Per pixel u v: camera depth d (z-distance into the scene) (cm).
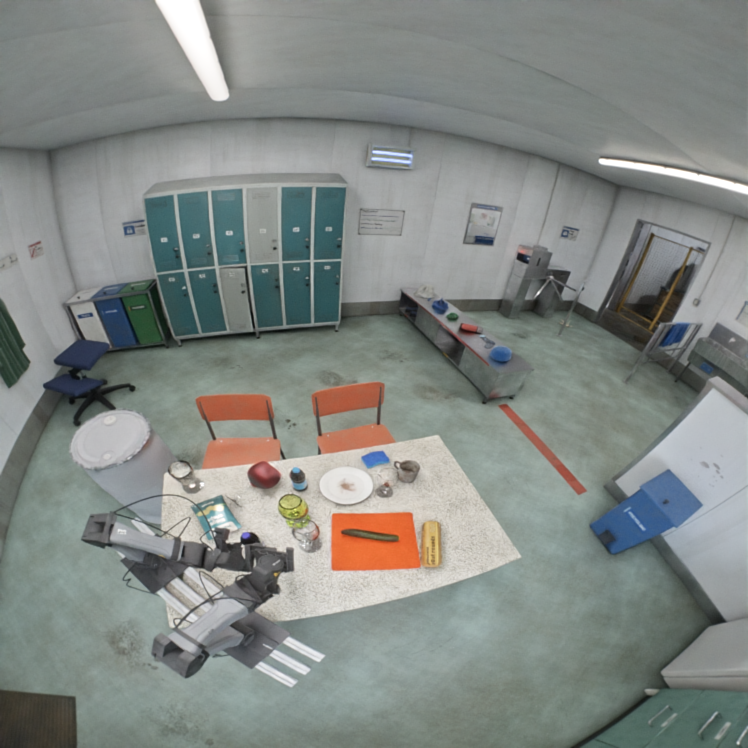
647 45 32.7
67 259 237.3
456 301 448.6
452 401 283.4
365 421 253.0
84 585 103.2
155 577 73.1
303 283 318.5
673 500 129.3
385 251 363.3
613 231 408.5
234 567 66.1
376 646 110.1
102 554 125.0
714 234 260.2
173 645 35.5
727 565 101.0
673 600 116.4
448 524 110.3
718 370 278.8
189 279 274.4
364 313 419.2
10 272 150.6
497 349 268.5
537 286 471.4
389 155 275.1
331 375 301.6
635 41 33.0
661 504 127.8
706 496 128.2
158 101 114.1
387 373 312.0
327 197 260.0
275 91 135.9
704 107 53.8
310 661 98.8
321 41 67.1
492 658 102.9
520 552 162.1
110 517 54.7
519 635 114.3
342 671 95.5
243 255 276.7
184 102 129.1
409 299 421.1
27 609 72.6
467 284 432.5
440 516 113.3
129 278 284.4
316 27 54.2
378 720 69.9
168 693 63.6
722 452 122.0
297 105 176.8
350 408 177.0
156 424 223.7
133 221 243.1
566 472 218.6
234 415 160.3
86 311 255.6
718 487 121.6
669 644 88.4
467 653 106.6
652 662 80.7
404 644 111.8
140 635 89.4
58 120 87.5
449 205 338.9
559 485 207.9
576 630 112.5
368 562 94.6
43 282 201.1
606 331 471.5
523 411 278.6
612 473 217.8
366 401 177.7
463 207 345.0
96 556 122.5
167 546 60.3
